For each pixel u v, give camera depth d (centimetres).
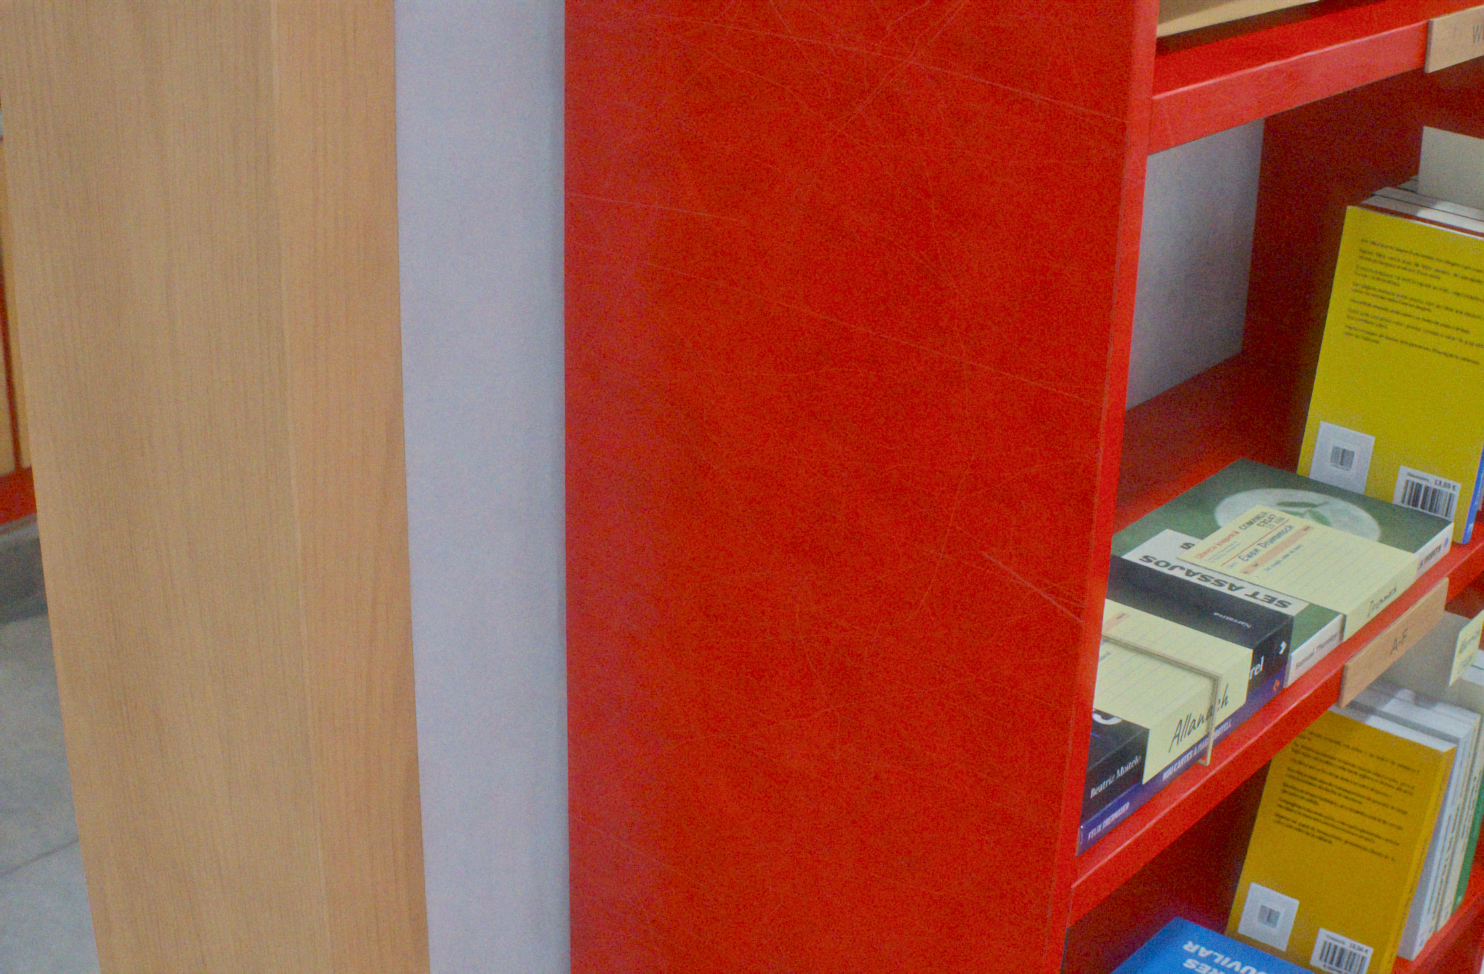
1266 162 157.2
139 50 91.8
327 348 92.4
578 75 98.1
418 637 103.9
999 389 87.7
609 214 99.4
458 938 112.5
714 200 94.9
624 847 112.0
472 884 112.2
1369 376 132.7
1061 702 90.2
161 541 101.8
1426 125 147.5
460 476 103.2
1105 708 100.6
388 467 97.2
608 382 102.7
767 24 90.0
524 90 99.2
